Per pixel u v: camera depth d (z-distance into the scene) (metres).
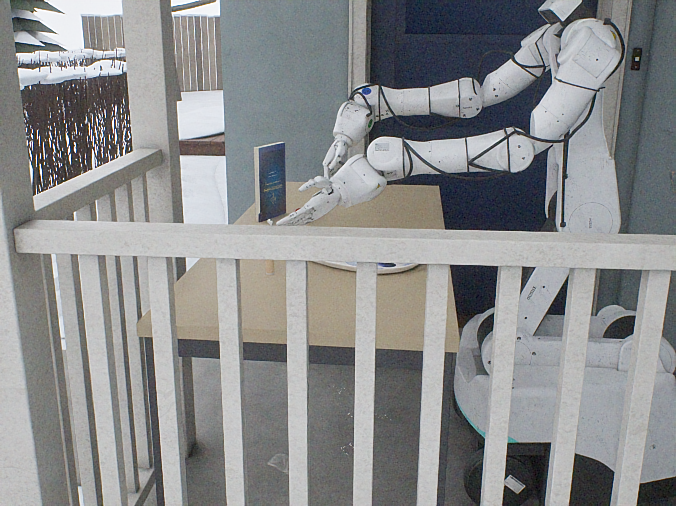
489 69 2.999
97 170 1.596
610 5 2.759
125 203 1.714
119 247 1.113
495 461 1.192
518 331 1.948
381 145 1.696
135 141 1.910
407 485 2.060
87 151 7.105
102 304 1.160
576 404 1.153
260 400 2.533
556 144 1.925
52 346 1.344
